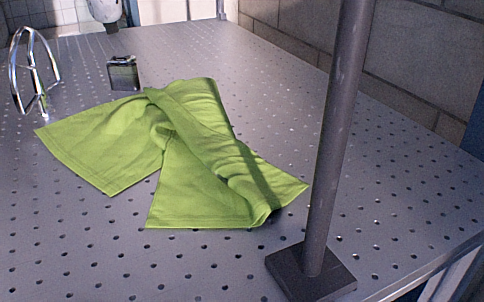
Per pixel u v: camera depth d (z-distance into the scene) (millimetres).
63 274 318
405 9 909
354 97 210
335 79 205
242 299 298
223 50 842
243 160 445
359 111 581
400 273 318
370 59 1070
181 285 310
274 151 484
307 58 1359
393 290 322
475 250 441
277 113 577
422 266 324
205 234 359
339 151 230
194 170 445
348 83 203
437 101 894
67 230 364
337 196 407
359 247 345
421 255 335
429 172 444
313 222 269
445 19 810
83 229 365
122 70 627
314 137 514
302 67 748
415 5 877
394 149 487
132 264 329
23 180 432
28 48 517
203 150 457
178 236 357
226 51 836
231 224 367
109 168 449
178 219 374
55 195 409
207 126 523
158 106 540
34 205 394
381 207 391
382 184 425
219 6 1076
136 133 520
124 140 504
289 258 319
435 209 388
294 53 1431
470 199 401
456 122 857
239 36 937
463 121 838
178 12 1678
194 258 334
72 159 466
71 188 420
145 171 444
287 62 777
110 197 406
